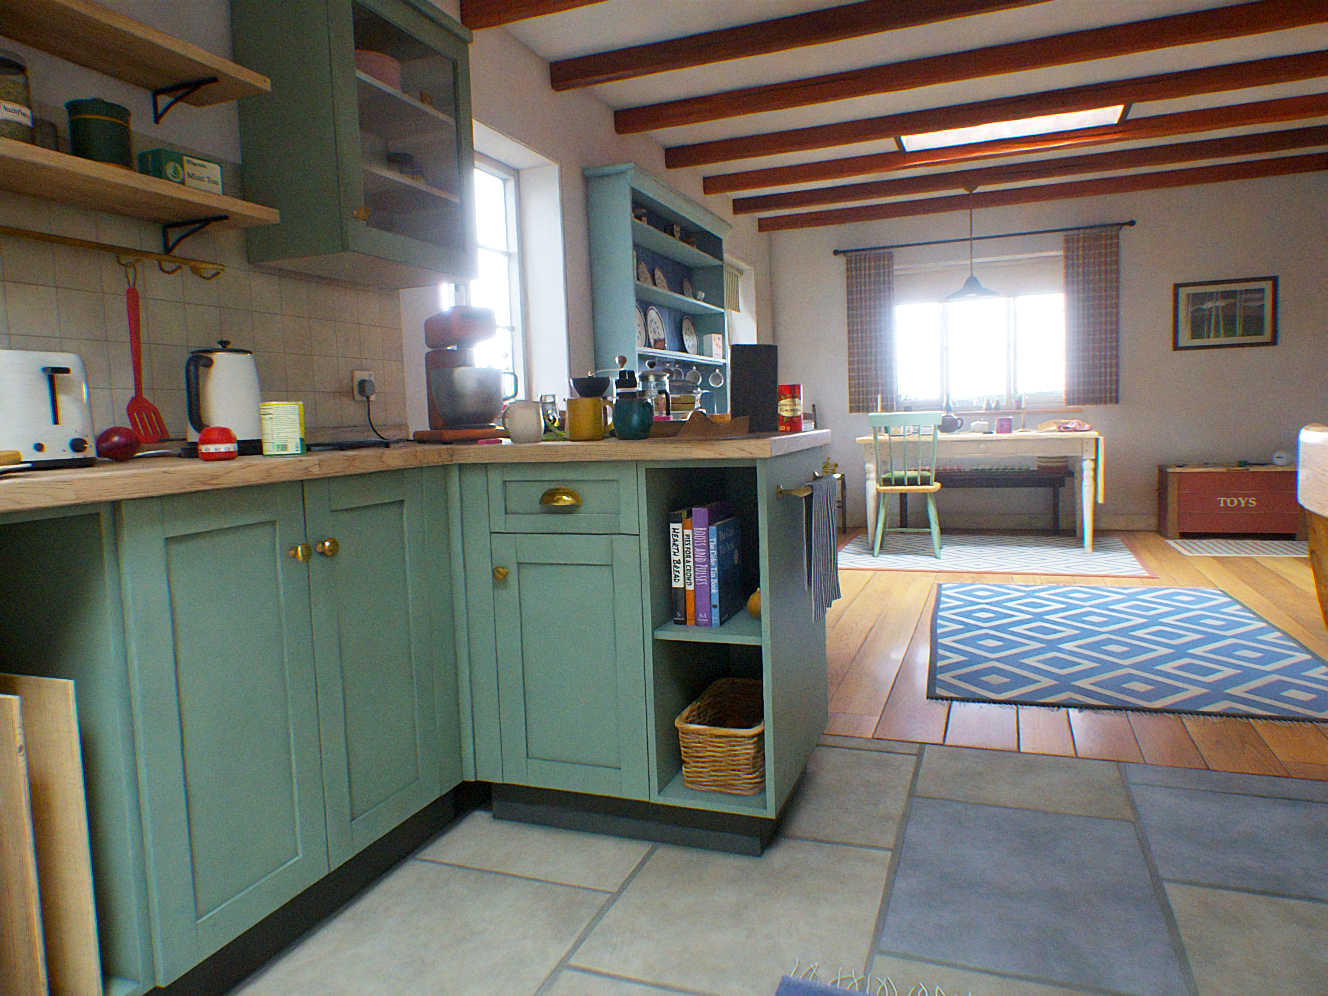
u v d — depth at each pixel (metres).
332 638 1.703
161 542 1.359
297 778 1.617
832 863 1.901
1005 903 1.725
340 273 2.447
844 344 7.149
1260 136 5.148
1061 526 6.684
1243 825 2.001
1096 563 5.227
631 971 1.556
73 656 1.336
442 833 2.114
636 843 2.023
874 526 6.013
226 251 2.178
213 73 1.901
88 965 1.292
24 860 1.205
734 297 6.756
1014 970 1.521
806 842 1.997
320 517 1.675
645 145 4.765
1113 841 1.951
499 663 2.059
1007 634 3.700
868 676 3.213
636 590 1.919
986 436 5.650
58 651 1.347
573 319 3.956
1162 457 6.422
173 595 1.387
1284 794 2.148
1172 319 6.323
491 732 2.083
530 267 3.931
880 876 1.841
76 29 1.672
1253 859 1.854
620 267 4.059
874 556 5.703
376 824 1.819
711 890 1.811
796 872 1.869
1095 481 5.620
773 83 4.085
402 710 1.911
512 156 3.700
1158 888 1.764
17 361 1.390
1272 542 5.733
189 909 1.402
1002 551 5.768
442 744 2.033
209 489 1.407
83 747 1.346
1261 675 3.041
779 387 2.060
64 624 1.337
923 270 6.973
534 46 3.588
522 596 2.031
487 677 2.074
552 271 3.895
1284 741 2.474
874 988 1.488
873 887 1.800
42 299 1.761
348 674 1.755
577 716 2.007
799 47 3.690
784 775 1.931
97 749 1.336
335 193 2.130
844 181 5.899
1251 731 2.556
